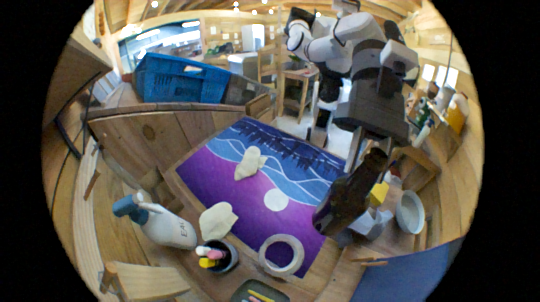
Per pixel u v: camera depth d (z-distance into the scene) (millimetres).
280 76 1706
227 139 552
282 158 473
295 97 1997
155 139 354
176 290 77
